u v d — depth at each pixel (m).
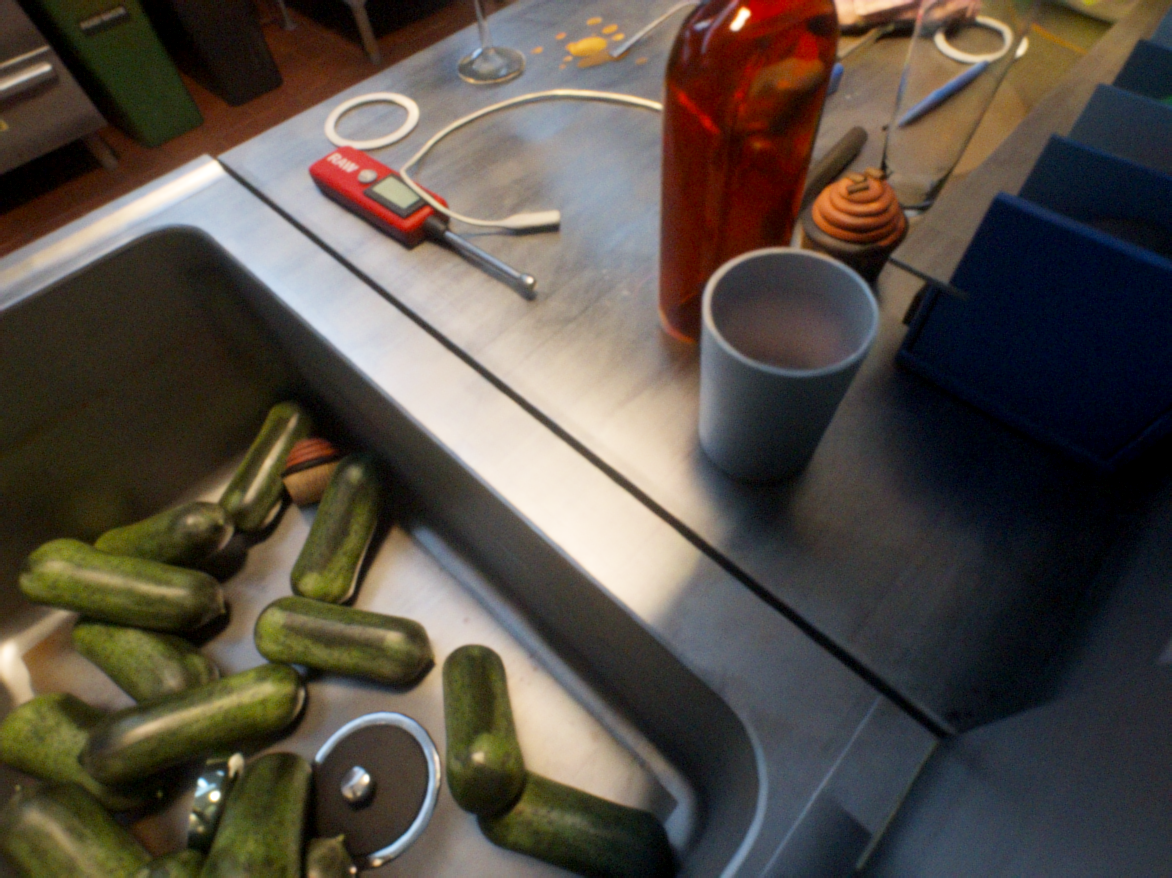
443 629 0.567
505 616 0.570
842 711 0.278
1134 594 0.252
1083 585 0.302
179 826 0.492
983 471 0.339
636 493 0.349
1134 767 0.136
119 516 0.593
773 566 0.316
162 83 2.035
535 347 0.399
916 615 0.299
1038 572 0.307
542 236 0.455
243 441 0.650
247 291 0.506
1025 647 0.288
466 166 0.504
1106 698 0.167
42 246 0.463
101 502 0.572
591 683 0.532
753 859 0.251
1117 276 0.265
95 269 0.467
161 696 0.498
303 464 0.586
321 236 0.466
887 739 0.271
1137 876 0.113
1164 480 0.310
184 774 0.512
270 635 0.505
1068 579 0.304
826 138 0.503
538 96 0.549
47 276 0.454
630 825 0.438
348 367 0.402
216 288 0.531
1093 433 0.319
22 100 1.763
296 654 0.509
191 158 2.088
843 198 0.379
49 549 0.501
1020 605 0.298
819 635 0.301
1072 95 0.404
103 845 0.435
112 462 0.559
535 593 0.482
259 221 0.478
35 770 0.480
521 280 0.412
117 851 0.438
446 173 0.500
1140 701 0.151
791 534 0.324
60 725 0.491
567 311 0.414
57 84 1.798
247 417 0.637
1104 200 0.303
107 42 1.878
